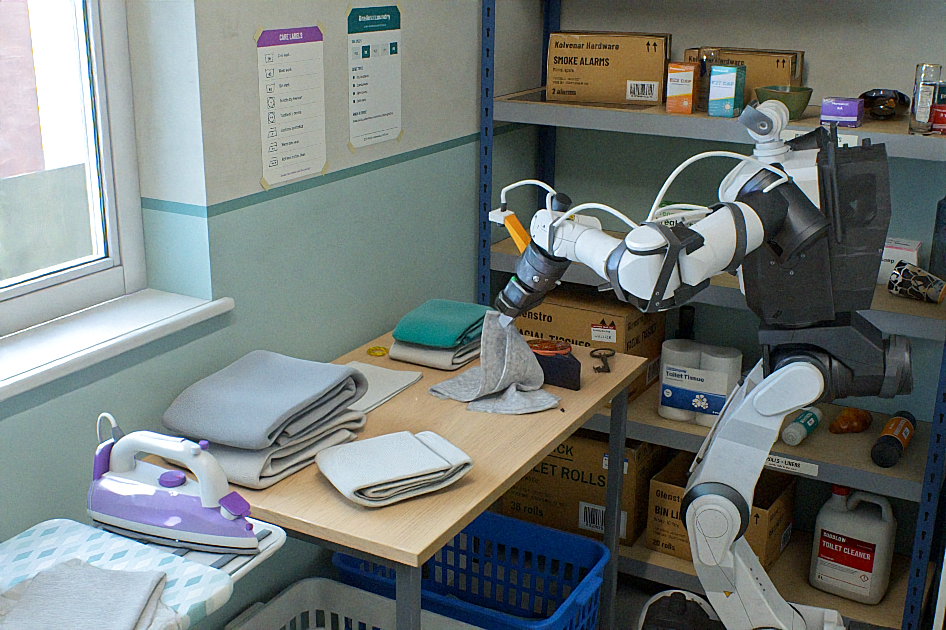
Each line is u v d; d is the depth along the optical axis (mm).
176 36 2014
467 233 3013
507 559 2770
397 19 2546
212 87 2051
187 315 2058
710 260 1853
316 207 2392
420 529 1781
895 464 2733
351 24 2394
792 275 2121
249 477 1881
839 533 2852
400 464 1881
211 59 2037
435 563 2880
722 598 2429
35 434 1816
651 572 3052
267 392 1989
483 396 2302
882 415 3022
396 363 2490
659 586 3220
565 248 2007
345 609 2454
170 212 2134
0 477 1767
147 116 2097
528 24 3133
